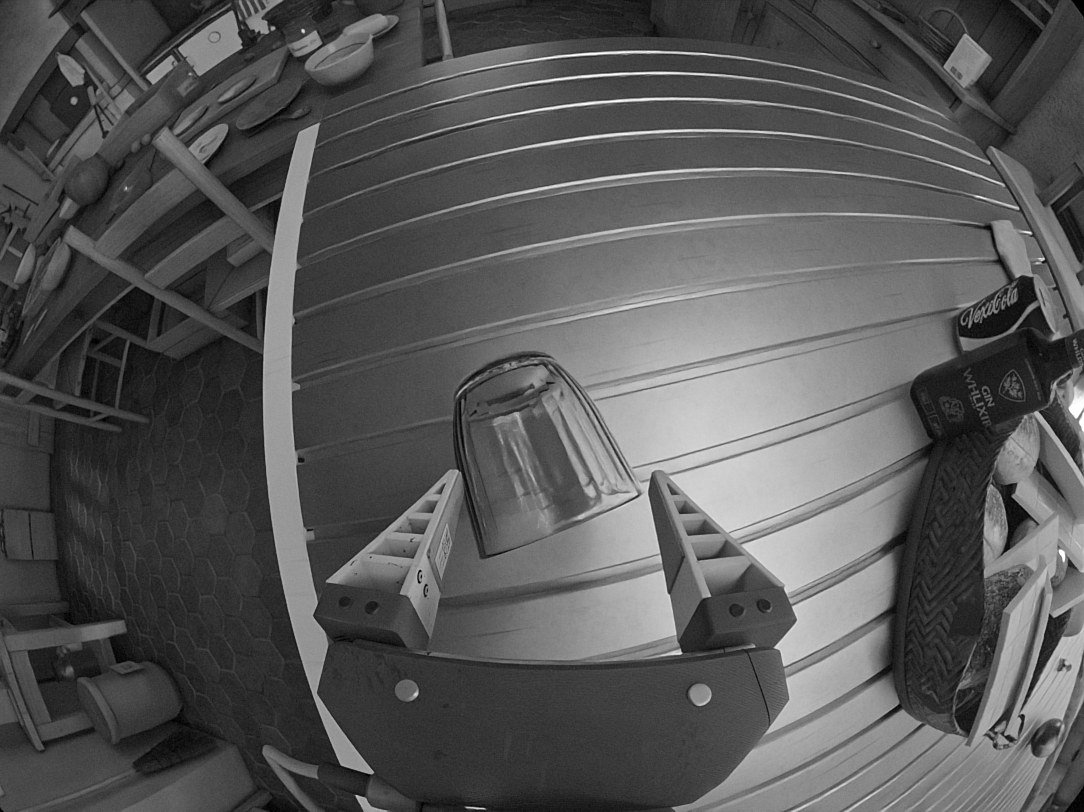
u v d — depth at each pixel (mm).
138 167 452
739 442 230
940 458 189
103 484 1182
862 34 489
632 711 65
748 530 217
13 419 914
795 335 231
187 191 435
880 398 227
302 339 255
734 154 271
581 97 296
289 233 286
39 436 1149
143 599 1035
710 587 108
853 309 232
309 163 308
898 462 215
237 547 1075
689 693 66
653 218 257
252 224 581
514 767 55
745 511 209
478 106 301
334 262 269
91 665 712
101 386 1317
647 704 66
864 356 223
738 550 108
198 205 558
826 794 142
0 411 794
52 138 839
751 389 225
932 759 121
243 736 890
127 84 983
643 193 263
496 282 253
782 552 201
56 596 1000
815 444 214
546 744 60
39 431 1156
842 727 160
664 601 201
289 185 303
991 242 239
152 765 479
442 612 208
